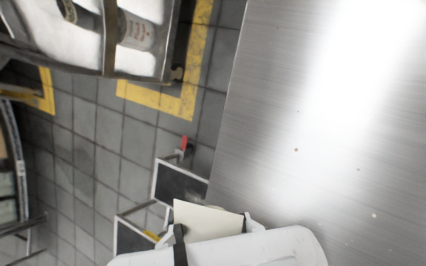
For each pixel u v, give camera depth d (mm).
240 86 318
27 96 2001
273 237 225
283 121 303
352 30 248
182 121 1350
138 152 1562
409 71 235
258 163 331
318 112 282
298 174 309
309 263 190
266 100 307
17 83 1996
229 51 1138
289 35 277
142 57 1167
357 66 253
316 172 298
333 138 281
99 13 816
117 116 1579
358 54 250
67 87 1764
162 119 1412
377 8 236
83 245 2178
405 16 230
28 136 2158
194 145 1350
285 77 290
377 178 269
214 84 1211
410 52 232
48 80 1839
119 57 1237
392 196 265
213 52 1176
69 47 924
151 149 1504
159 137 1453
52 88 1845
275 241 220
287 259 204
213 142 1289
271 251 210
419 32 228
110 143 1670
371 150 265
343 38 253
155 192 1178
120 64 1244
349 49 253
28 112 2059
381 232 279
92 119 1709
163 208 1572
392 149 255
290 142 305
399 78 239
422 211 255
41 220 2432
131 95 1482
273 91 300
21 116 2113
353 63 254
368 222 283
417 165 248
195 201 1074
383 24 236
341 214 296
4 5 967
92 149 1783
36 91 1894
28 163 2275
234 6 1078
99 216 1938
